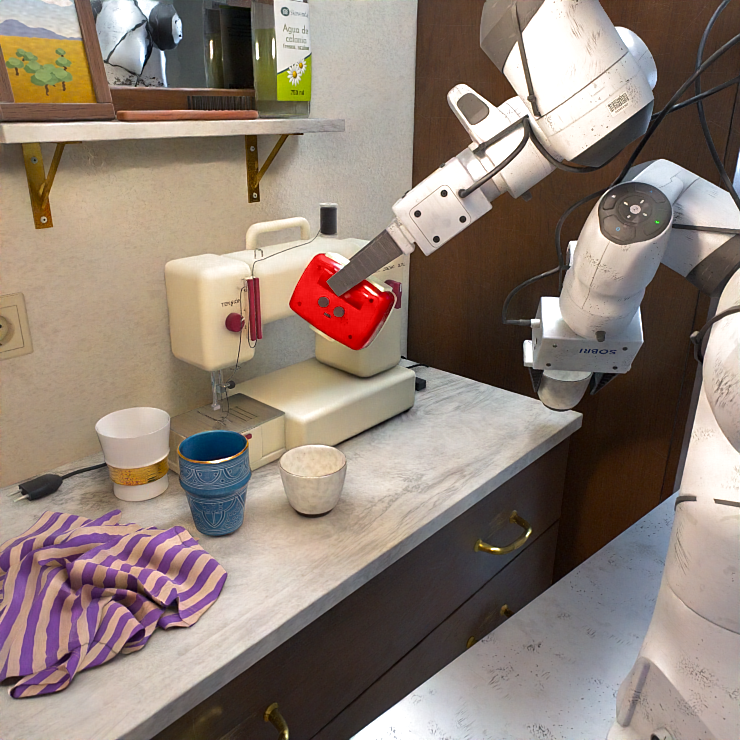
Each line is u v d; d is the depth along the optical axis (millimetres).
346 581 735
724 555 458
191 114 872
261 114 1002
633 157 687
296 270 905
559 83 589
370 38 1215
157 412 904
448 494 894
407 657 905
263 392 1016
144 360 1032
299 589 717
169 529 754
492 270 1324
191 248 1045
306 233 999
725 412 369
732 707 466
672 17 1005
